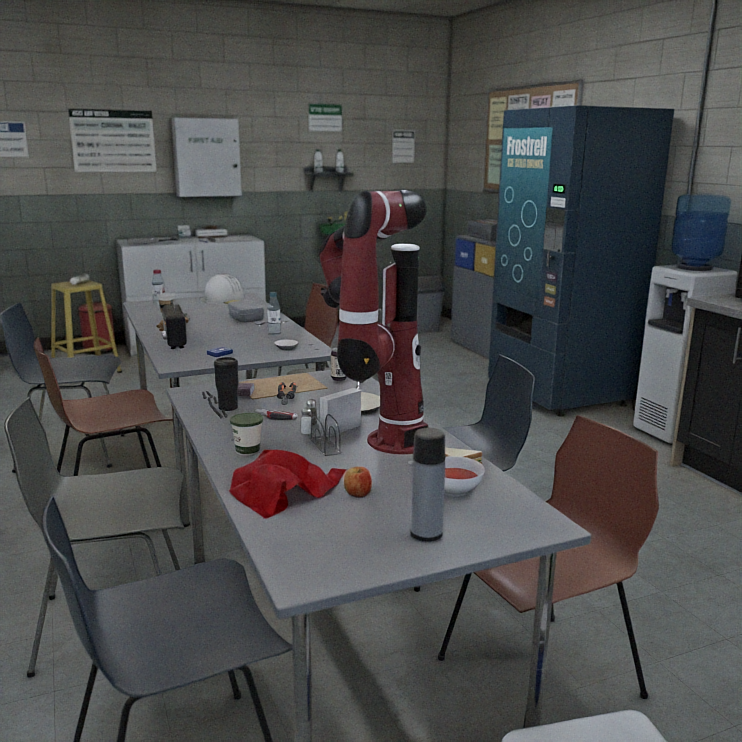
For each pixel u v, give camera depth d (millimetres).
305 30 6079
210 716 2177
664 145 4306
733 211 4069
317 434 2358
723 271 3982
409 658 2432
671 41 4334
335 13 6136
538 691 1922
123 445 4111
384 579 1577
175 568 2805
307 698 1628
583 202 4193
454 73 6604
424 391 5061
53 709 2198
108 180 5808
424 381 5274
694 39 4183
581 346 4481
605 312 4481
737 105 3973
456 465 2032
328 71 6246
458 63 6524
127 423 3167
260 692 2275
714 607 2718
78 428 3102
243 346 3367
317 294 4509
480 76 6225
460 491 1918
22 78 5390
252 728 2134
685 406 3780
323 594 1522
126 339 6106
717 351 3567
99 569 2919
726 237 4130
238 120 6068
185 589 1998
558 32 5249
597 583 2029
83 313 5770
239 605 1946
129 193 5895
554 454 4050
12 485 3622
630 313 4562
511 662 2418
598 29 4878
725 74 4021
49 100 5497
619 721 1718
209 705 2220
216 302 4236
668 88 4393
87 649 1573
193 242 5837
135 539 3142
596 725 1706
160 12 5624
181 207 6082
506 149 4642
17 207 5610
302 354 3249
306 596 1515
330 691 2282
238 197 6242
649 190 4354
